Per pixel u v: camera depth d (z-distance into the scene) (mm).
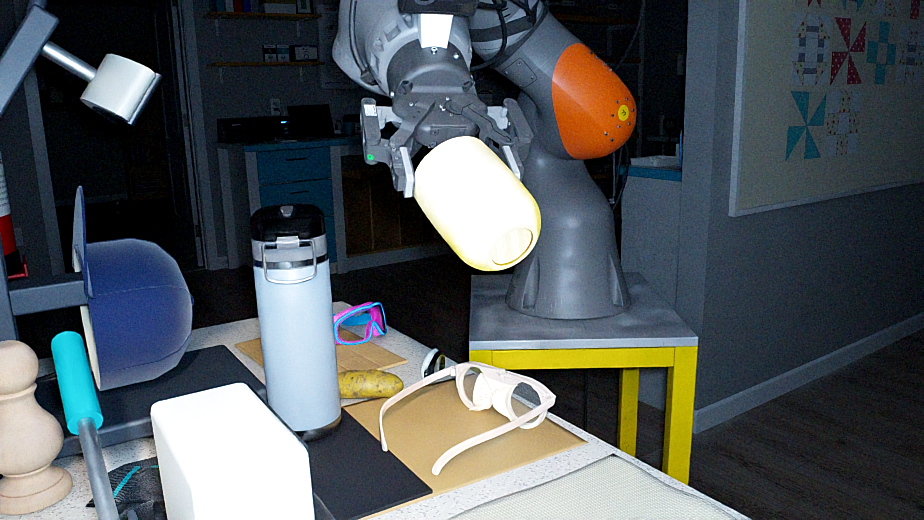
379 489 667
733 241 2308
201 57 4614
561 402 2658
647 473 686
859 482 2033
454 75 597
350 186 5037
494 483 681
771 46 2205
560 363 1149
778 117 2295
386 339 1099
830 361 2831
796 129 2364
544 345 1141
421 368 910
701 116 2173
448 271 4697
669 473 1190
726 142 2192
